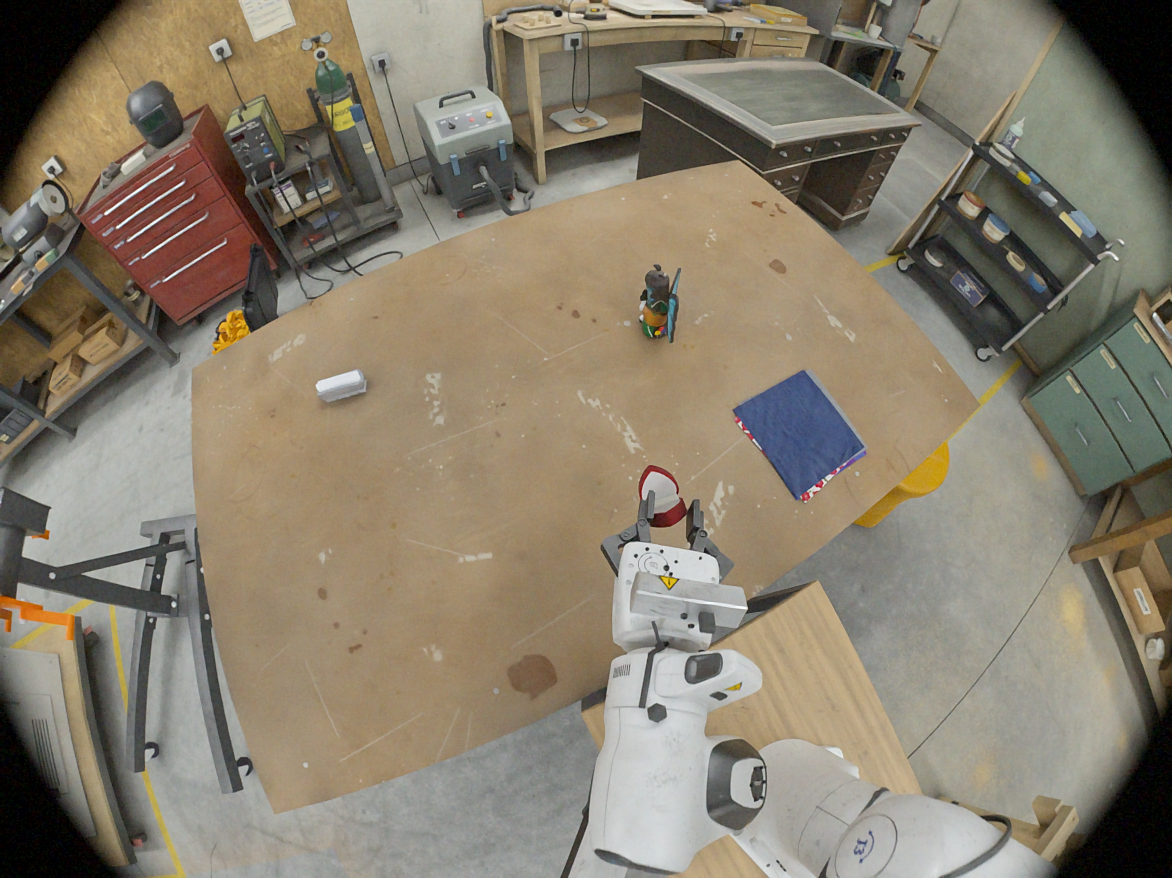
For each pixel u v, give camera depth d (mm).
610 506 625
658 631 346
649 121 1681
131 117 914
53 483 1405
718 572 411
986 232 1471
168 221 1274
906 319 801
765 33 1786
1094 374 1182
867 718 462
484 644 540
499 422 680
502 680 520
